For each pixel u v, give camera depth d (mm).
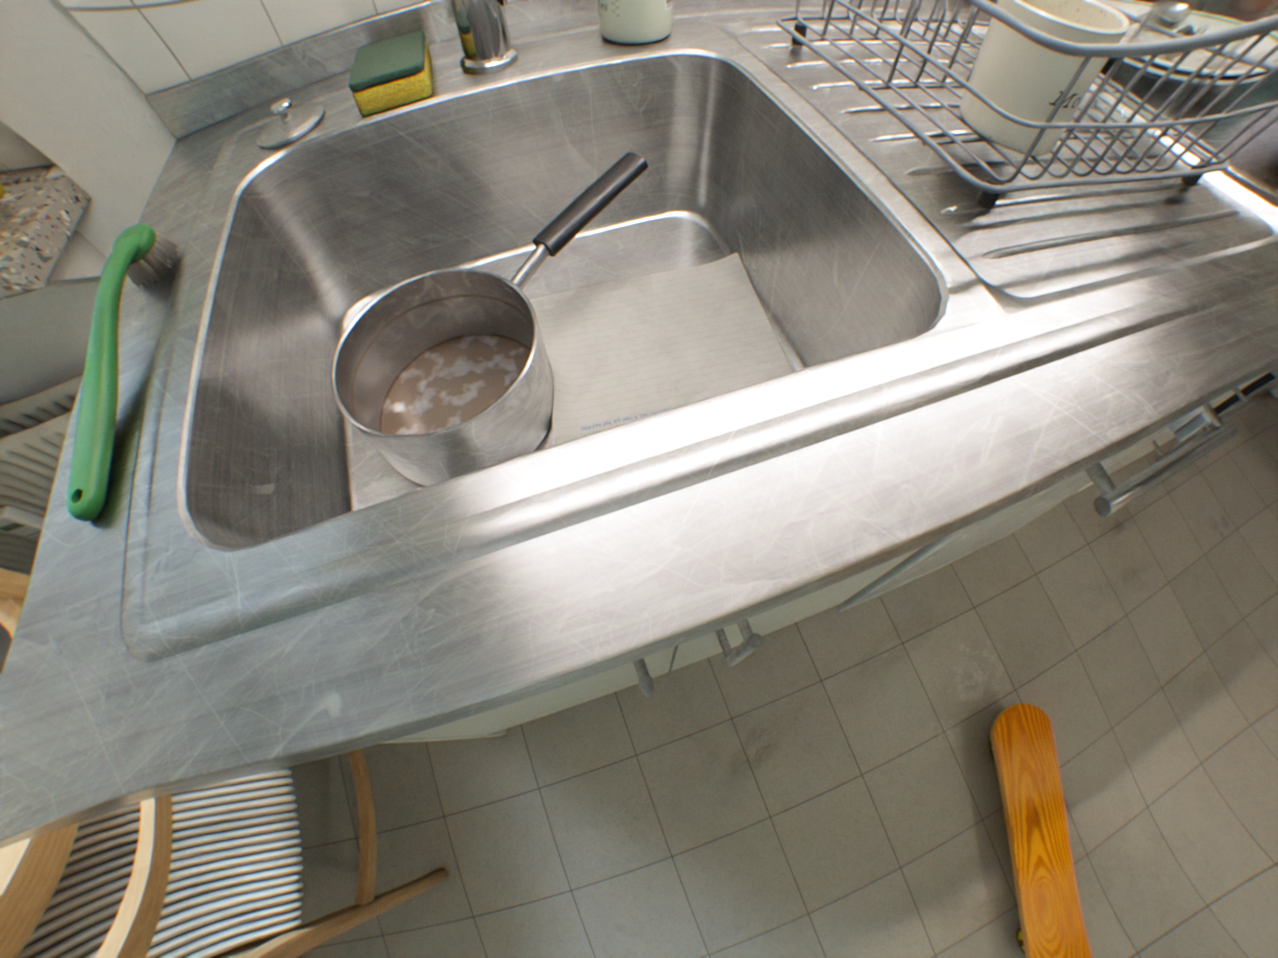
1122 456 649
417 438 331
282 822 532
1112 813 856
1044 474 223
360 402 394
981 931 780
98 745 166
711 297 495
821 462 226
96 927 465
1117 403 241
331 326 465
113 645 186
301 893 502
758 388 240
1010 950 758
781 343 470
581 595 201
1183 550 1113
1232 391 786
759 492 220
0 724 169
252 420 300
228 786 548
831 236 362
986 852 850
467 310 441
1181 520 1151
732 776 940
